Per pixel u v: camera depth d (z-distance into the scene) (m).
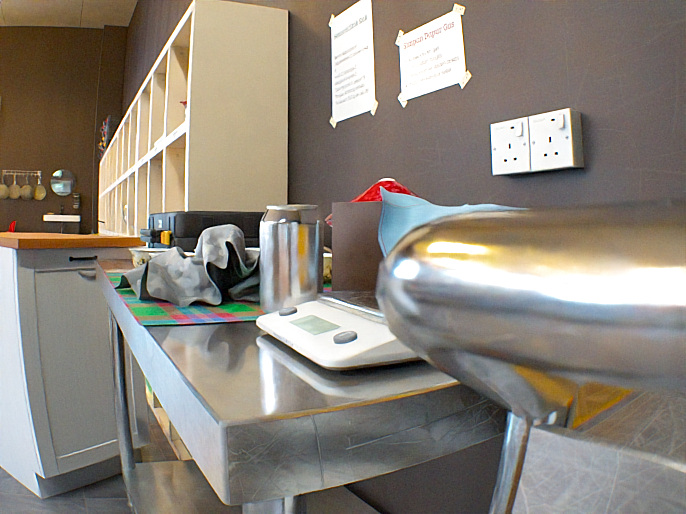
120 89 7.088
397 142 1.144
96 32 7.110
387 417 0.276
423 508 0.970
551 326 0.058
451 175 0.977
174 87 1.945
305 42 1.589
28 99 6.680
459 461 0.892
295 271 0.512
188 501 1.111
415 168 1.083
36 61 6.729
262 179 1.646
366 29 1.261
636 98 0.589
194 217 1.062
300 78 1.618
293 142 1.657
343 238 0.589
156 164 2.303
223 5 1.614
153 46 4.572
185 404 0.309
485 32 0.881
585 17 0.663
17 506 1.156
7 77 6.542
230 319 0.517
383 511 1.108
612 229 0.053
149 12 5.051
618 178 0.626
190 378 0.312
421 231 0.091
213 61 1.594
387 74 1.180
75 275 1.447
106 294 0.946
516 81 0.816
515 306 0.063
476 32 0.903
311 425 0.257
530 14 0.774
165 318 0.511
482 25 0.887
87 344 1.467
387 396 0.279
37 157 6.725
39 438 1.249
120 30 7.098
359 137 1.293
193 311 0.560
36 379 1.280
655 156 0.562
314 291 0.519
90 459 1.407
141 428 1.626
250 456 0.243
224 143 1.600
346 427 0.266
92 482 1.460
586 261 0.054
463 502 0.858
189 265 0.626
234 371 0.333
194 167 1.559
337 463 0.263
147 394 2.428
